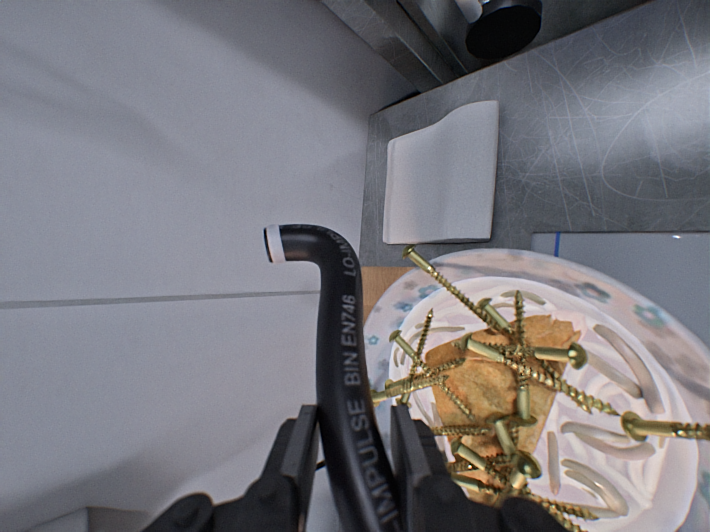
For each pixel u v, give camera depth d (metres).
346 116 0.338
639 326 0.117
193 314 0.231
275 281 0.285
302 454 0.085
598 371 0.133
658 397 0.117
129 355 0.202
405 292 0.194
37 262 0.166
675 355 0.107
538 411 0.146
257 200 0.264
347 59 0.333
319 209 0.319
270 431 0.292
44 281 0.168
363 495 0.088
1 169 0.153
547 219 0.198
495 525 0.066
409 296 0.197
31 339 0.166
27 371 0.165
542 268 0.136
